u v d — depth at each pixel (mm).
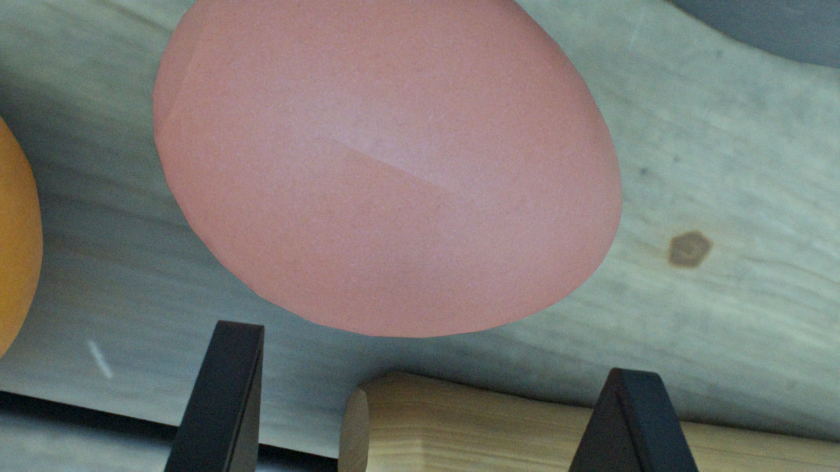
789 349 183
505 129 90
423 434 125
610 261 164
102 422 148
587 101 105
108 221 134
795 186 173
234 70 86
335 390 153
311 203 87
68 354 138
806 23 127
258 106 85
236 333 63
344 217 87
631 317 169
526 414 139
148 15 129
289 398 151
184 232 138
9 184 94
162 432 153
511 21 96
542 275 103
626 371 67
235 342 62
